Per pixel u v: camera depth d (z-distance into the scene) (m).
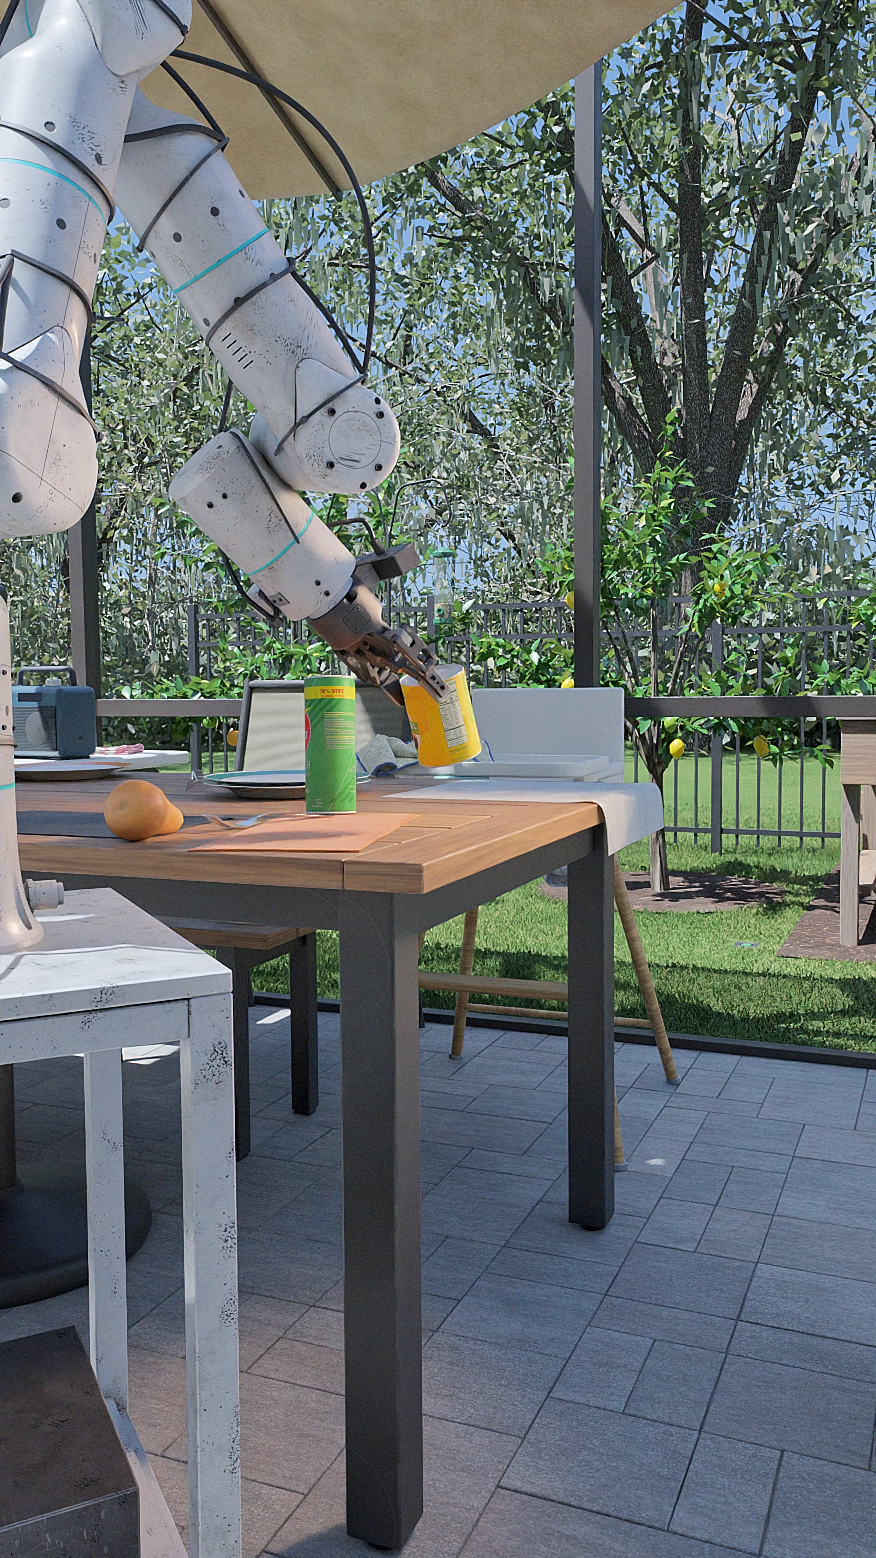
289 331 1.136
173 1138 2.525
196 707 3.587
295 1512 1.388
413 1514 1.334
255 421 1.317
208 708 3.571
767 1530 1.355
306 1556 1.320
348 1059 1.289
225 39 2.619
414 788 2.045
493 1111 2.664
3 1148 2.033
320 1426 1.545
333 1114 2.655
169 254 1.105
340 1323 1.791
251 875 1.251
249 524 1.270
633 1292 1.873
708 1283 1.900
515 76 2.442
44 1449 0.974
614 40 2.309
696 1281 1.906
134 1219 2.036
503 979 2.501
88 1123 1.208
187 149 1.071
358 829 1.447
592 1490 1.421
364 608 1.350
